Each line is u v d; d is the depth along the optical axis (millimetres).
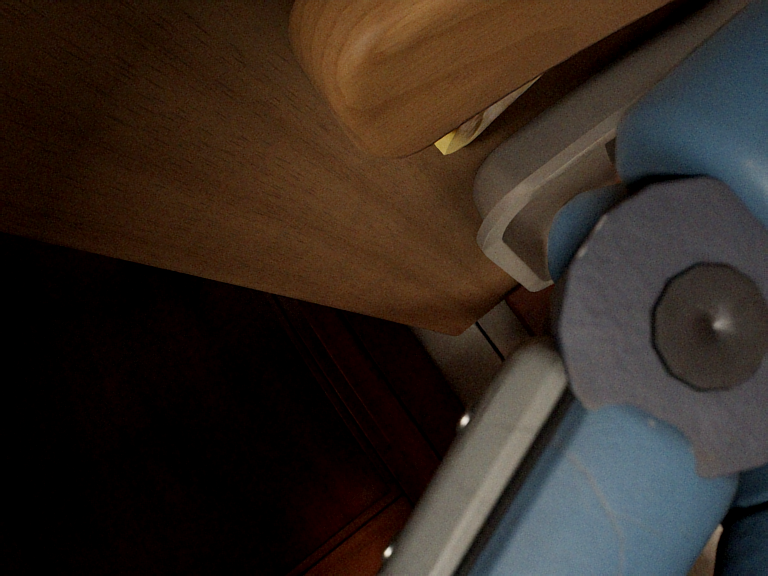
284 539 547
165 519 559
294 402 540
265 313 539
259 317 539
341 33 74
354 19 74
